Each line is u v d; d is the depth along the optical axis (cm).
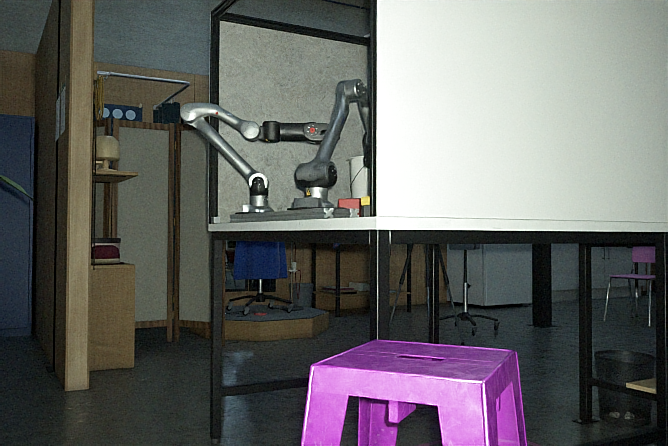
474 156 163.2
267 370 390.5
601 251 839.6
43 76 492.7
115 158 403.9
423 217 155.7
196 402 315.0
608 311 703.1
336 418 99.3
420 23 155.7
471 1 163.9
